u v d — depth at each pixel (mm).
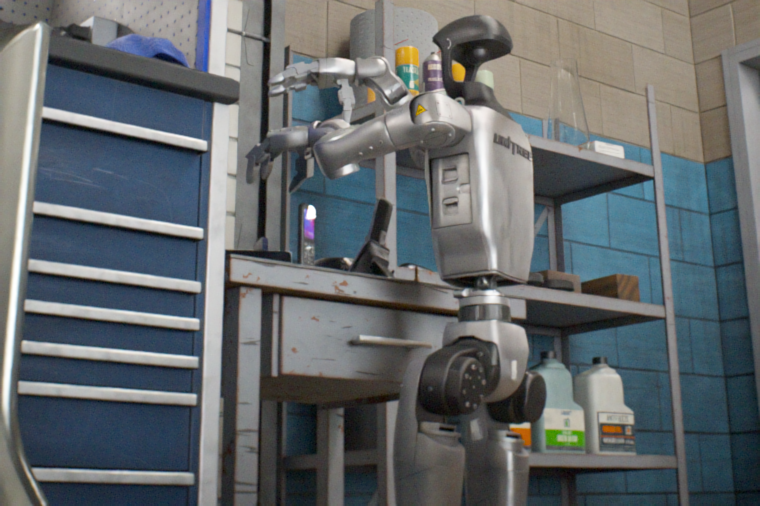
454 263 2033
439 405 1880
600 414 3486
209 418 1811
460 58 2238
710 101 4784
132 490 1705
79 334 1722
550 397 3364
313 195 3466
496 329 1977
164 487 1738
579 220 4170
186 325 1805
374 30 3530
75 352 1679
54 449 1649
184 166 1917
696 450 4227
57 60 1800
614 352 4096
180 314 1837
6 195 432
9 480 394
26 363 1659
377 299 2205
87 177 1802
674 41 4842
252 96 3352
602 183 3940
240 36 3386
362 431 3020
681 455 3470
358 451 2890
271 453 3035
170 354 1808
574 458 3196
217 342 1858
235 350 2025
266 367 2089
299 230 2178
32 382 1629
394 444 1893
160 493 1731
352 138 2063
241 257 2042
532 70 4233
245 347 2029
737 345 4437
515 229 2078
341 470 2697
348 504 3241
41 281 1708
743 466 4299
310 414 3251
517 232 2083
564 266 4002
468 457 2072
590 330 3849
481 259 2010
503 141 2086
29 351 1637
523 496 2050
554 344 3915
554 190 4011
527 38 4263
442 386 1875
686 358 4334
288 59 3504
